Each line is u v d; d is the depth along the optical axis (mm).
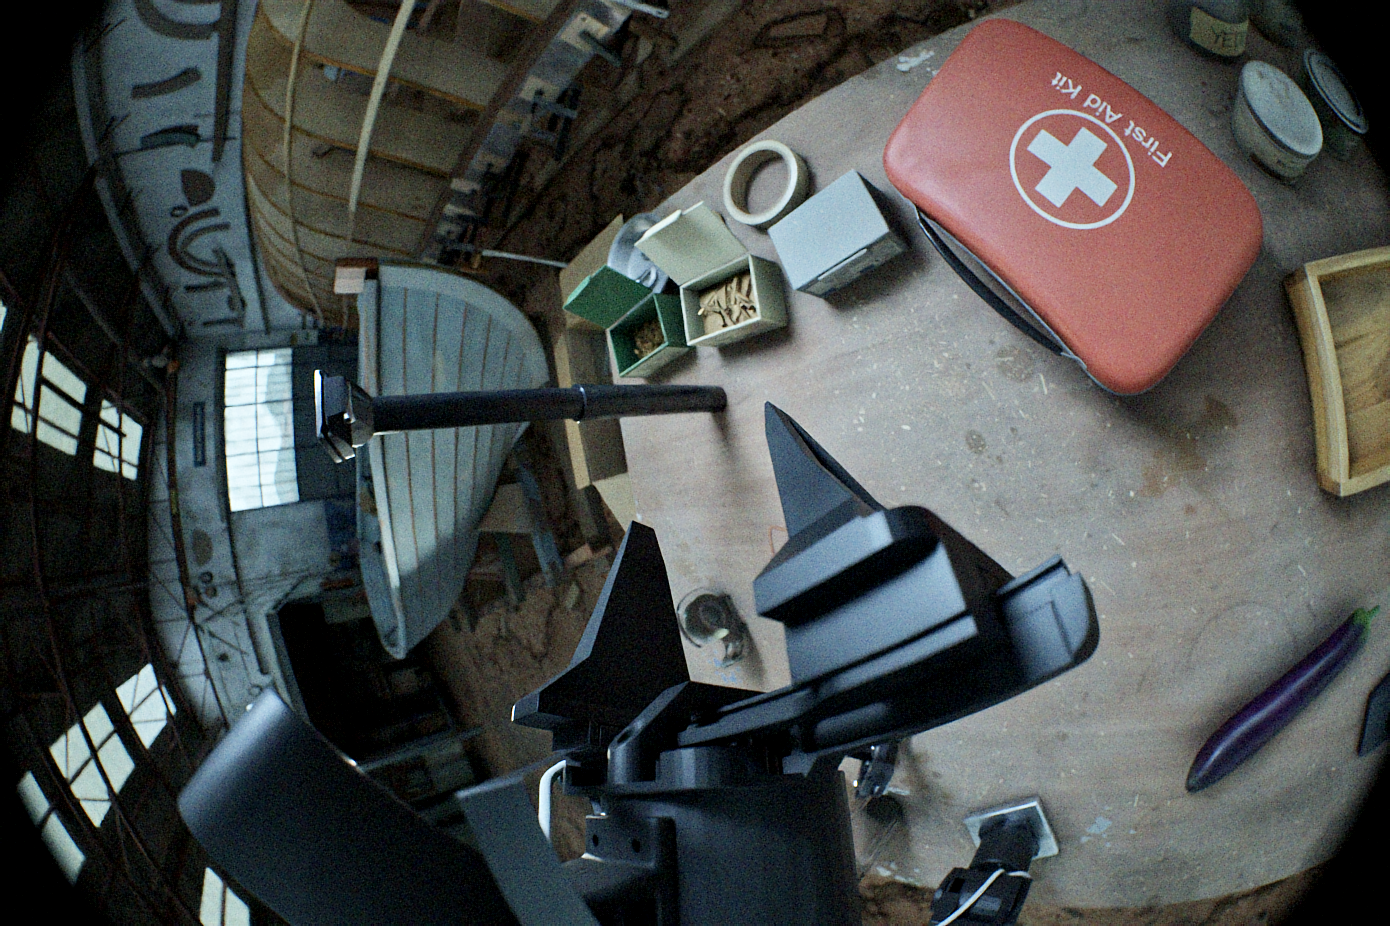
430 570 1674
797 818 67
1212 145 127
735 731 77
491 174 1369
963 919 188
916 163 255
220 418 6721
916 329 354
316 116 1061
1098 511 259
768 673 511
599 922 54
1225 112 102
